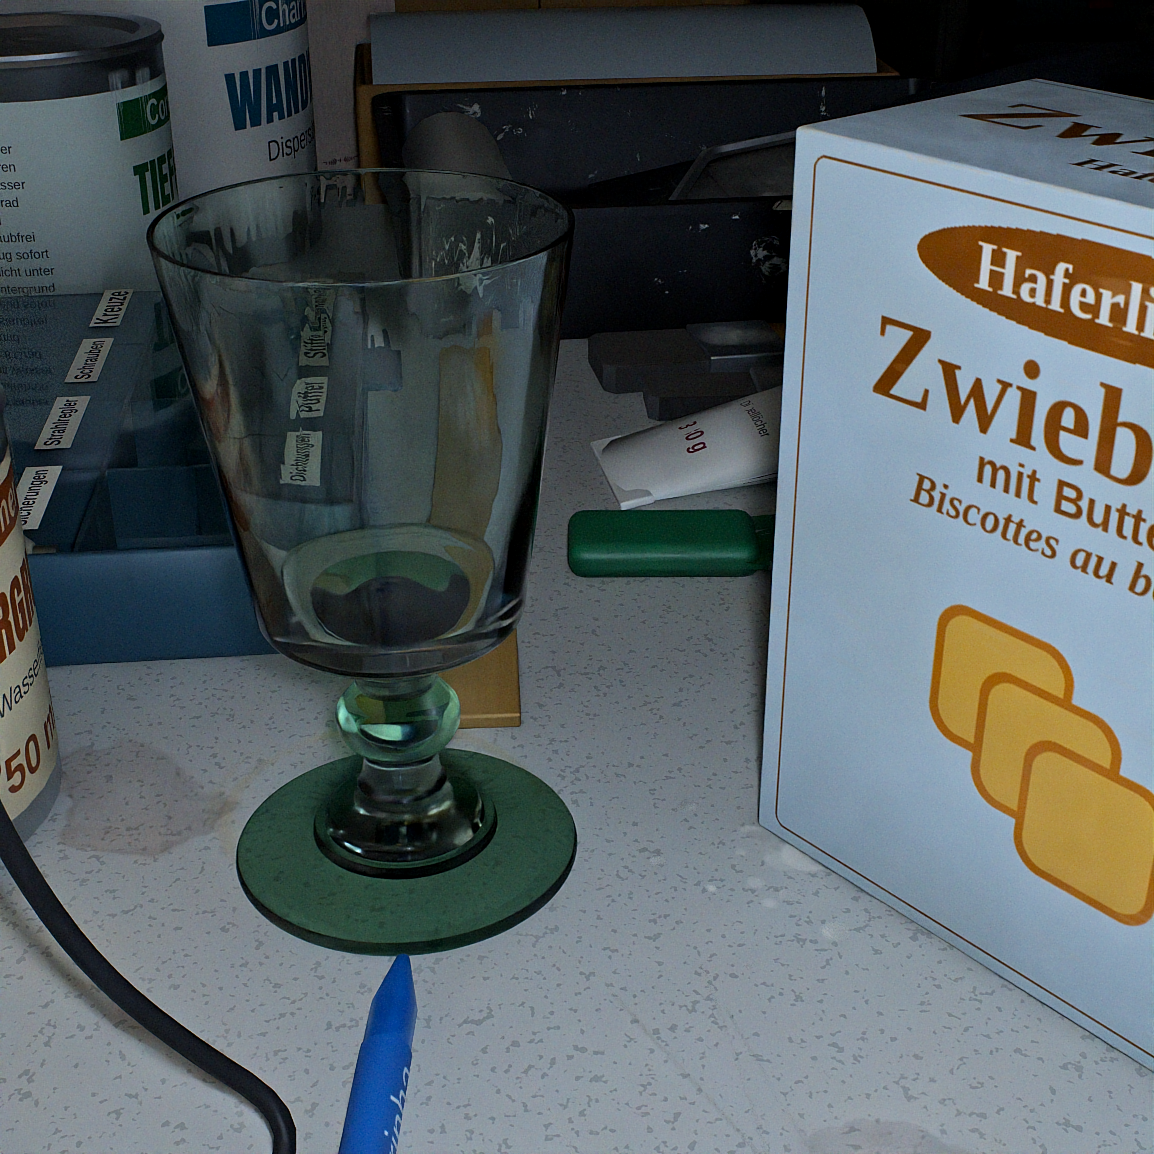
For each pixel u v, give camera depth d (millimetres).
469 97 908
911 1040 349
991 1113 330
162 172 703
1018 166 307
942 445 332
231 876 398
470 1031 352
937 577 343
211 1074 313
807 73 1013
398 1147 323
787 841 406
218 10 757
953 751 354
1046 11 3170
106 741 450
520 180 932
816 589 372
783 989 363
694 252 717
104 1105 333
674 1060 344
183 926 382
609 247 711
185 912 386
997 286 310
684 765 439
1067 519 313
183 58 757
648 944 376
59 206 671
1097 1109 331
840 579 365
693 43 1012
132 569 472
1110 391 298
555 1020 354
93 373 584
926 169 314
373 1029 340
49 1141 324
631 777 435
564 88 913
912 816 369
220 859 404
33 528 475
